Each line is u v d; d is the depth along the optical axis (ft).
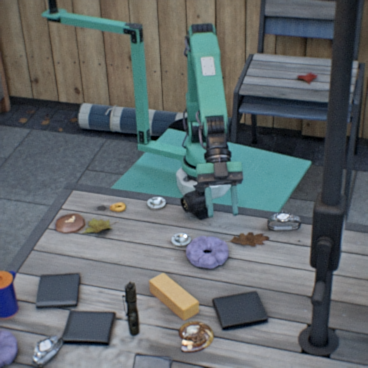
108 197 7.542
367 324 6.097
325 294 5.635
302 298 6.351
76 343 6.024
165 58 12.691
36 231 7.161
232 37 12.159
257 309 6.179
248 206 8.307
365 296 6.343
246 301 6.254
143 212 7.334
